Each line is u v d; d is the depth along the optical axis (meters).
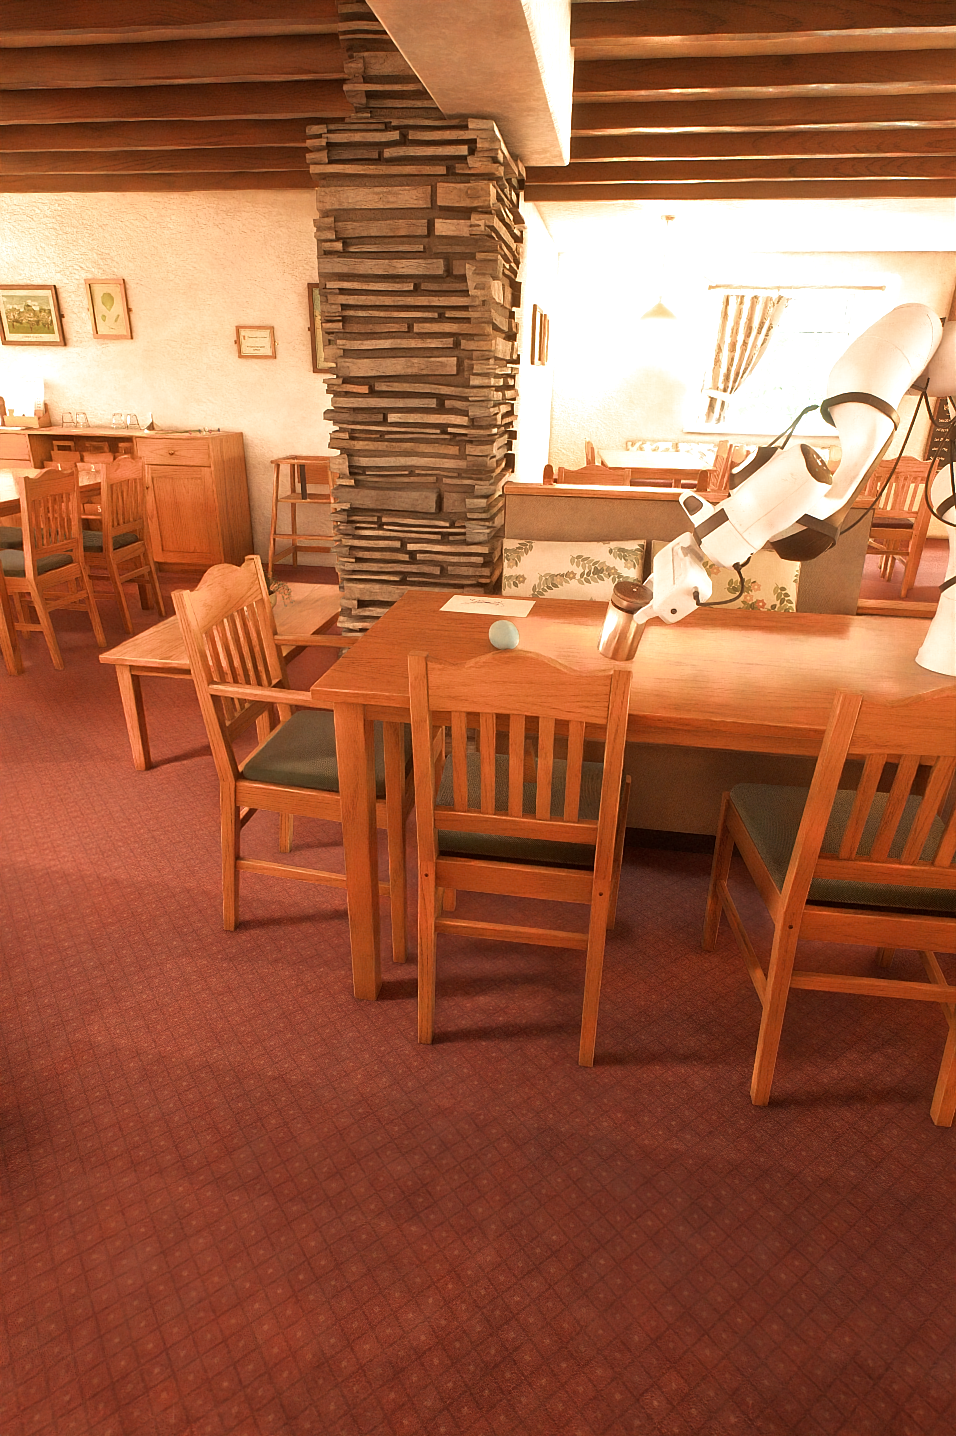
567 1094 1.515
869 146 3.262
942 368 1.218
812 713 1.345
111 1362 1.093
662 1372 1.094
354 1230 1.267
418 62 1.705
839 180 4.038
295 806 1.750
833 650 1.662
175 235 4.885
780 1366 1.103
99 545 3.925
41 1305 1.158
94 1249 1.233
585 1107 1.489
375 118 2.344
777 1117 1.476
